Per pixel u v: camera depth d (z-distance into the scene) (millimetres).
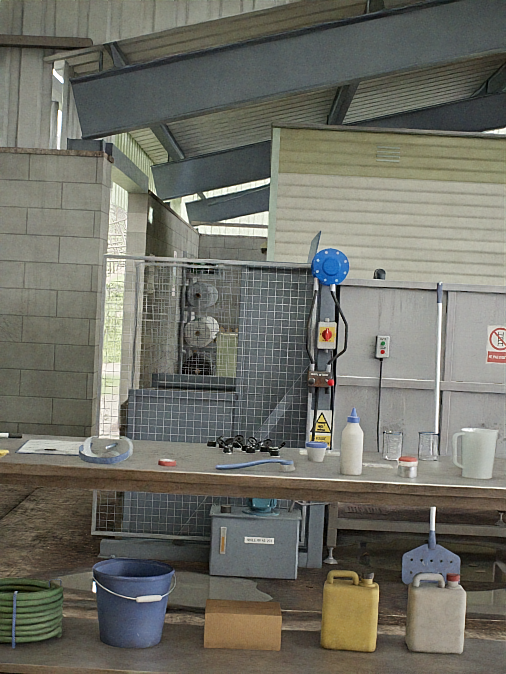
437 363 6305
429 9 8828
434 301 6447
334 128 9984
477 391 6432
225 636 4030
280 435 6511
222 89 8869
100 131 8888
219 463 3865
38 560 6239
